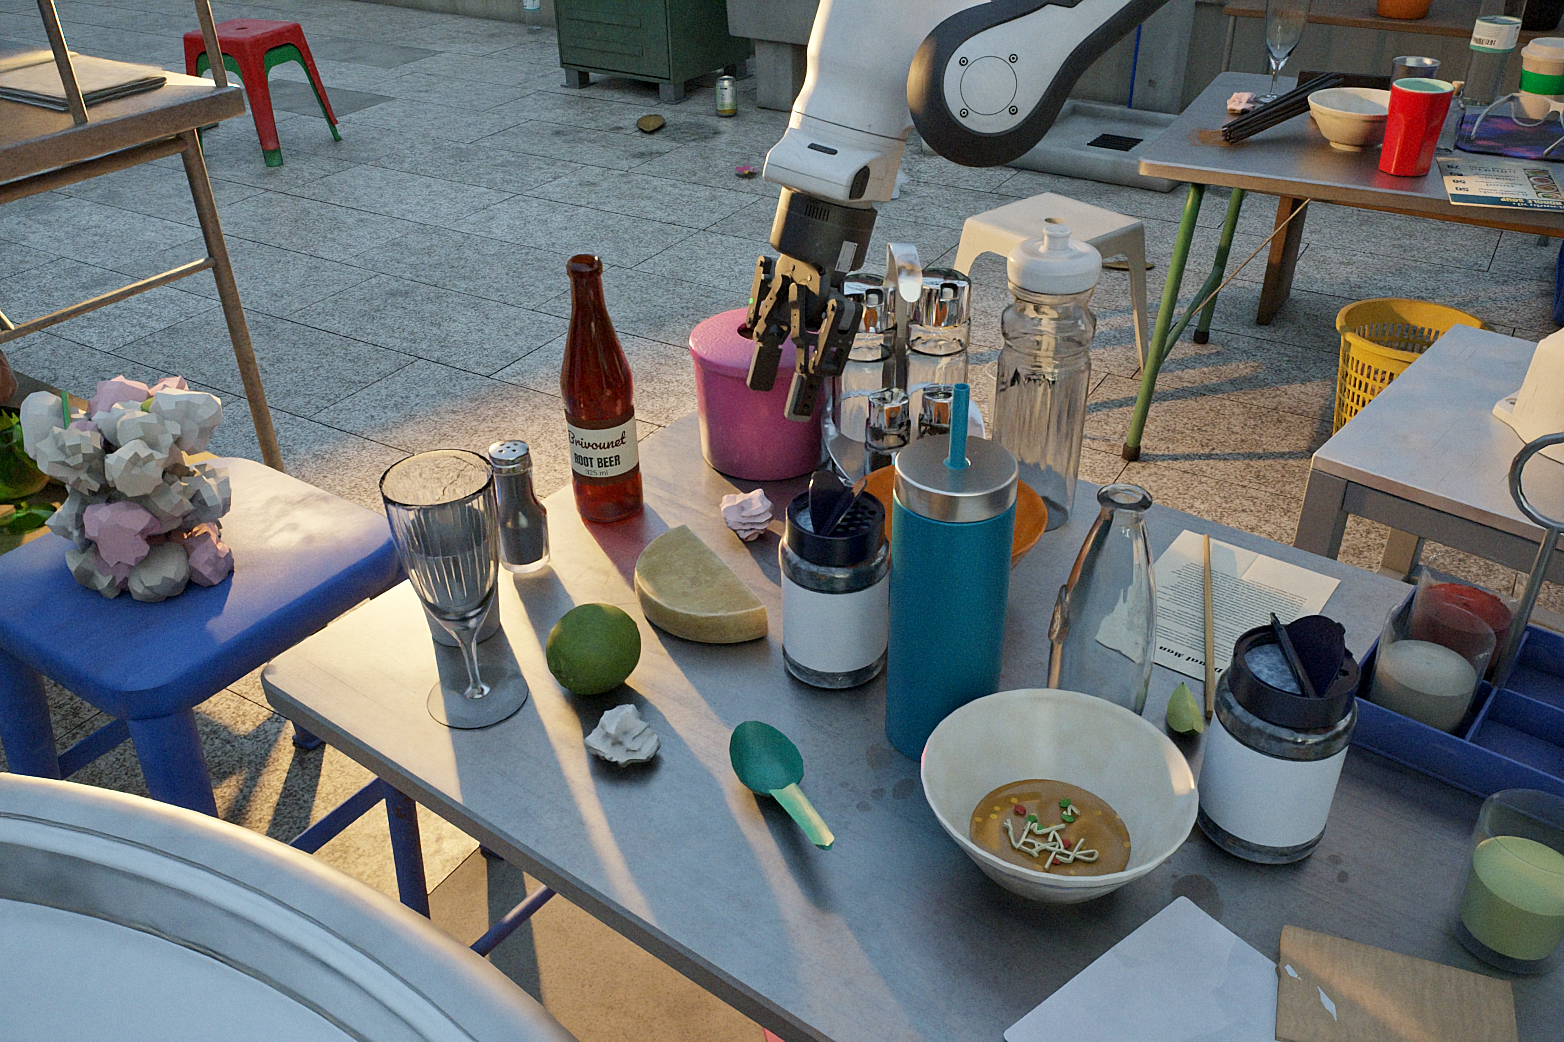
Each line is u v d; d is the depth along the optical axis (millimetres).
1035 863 738
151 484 1068
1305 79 2201
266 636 1122
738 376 1083
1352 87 2179
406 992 284
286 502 1286
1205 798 765
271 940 303
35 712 1255
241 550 1213
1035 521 975
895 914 731
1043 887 682
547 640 888
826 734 861
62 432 1058
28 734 1259
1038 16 811
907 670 802
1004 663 920
